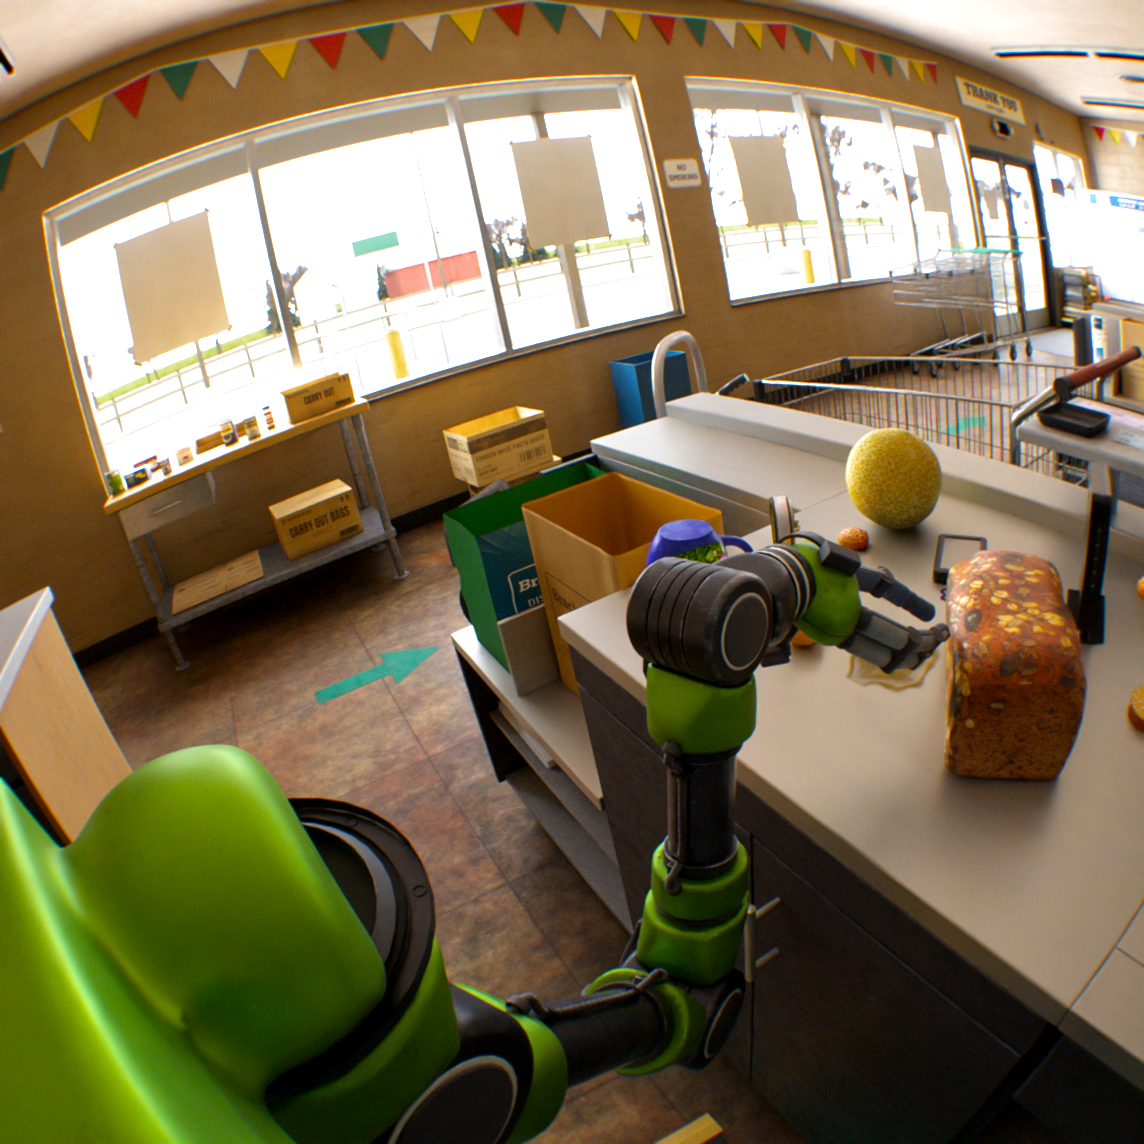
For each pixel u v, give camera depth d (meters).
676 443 1.531
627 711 0.848
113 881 0.156
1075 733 0.467
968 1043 0.424
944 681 0.663
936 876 0.463
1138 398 2.312
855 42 4.222
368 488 3.841
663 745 0.475
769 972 0.743
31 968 0.103
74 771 1.289
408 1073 0.179
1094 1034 0.288
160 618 2.933
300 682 2.727
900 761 0.584
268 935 0.159
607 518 1.330
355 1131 0.167
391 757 2.194
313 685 2.687
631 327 4.231
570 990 1.340
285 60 2.743
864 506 0.955
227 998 0.147
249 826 0.177
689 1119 1.010
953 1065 0.448
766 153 4.356
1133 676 0.569
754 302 4.579
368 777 2.121
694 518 1.121
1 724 0.989
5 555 2.914
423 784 2.050
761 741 0.657
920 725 0.617
